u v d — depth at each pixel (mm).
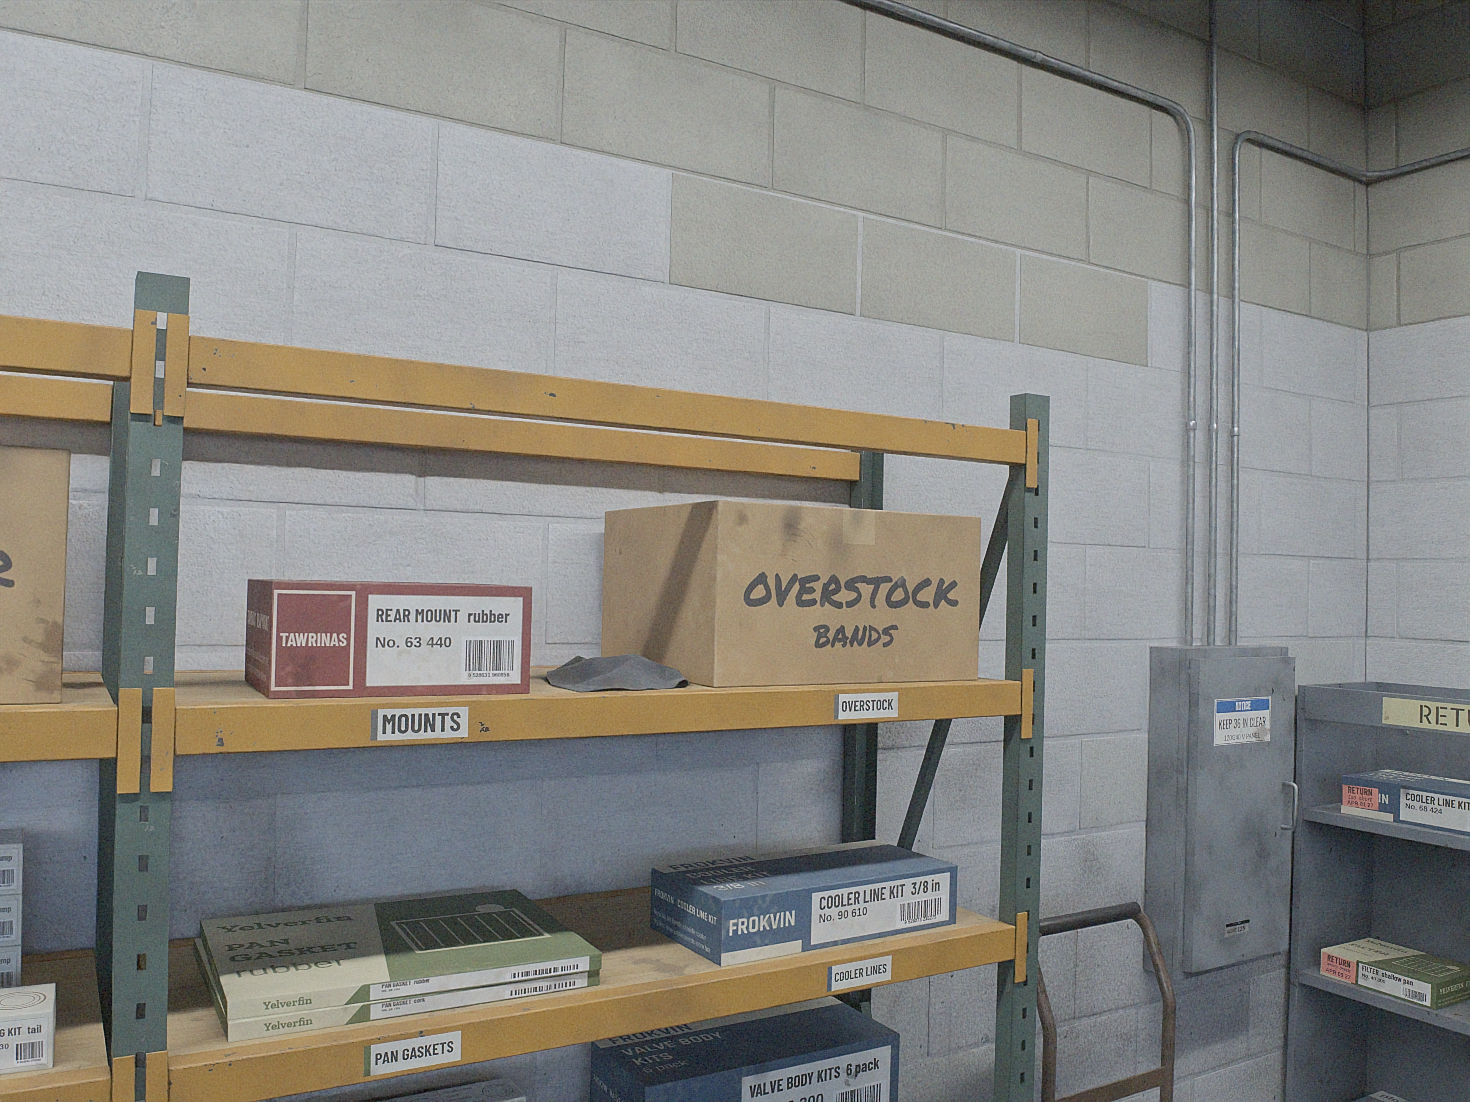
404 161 1767
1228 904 2549
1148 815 2588
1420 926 2871
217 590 1627
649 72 1981
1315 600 2929
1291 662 2671
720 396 1509
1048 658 2444
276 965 1369
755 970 1537
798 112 2137
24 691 1152
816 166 2156
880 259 2230
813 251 2150
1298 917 2821
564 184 1900
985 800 2351
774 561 1608
